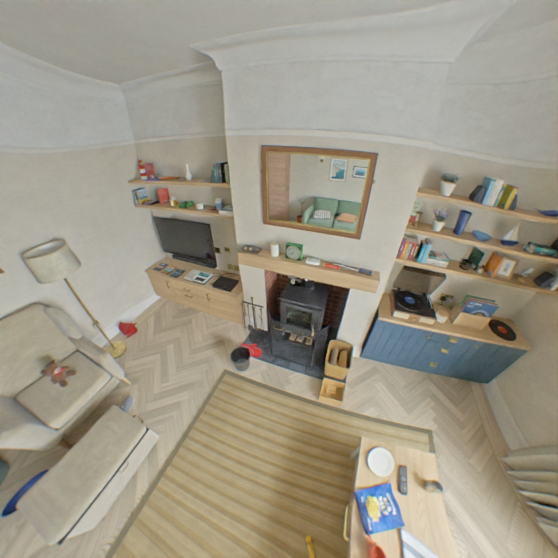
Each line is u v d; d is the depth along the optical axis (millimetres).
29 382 1512
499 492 1301
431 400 1943
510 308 1820
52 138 1500
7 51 1218
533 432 1395
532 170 1225
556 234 1361
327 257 1861
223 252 2742
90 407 1549
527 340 1624
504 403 1674
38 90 1382
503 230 1507
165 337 2587
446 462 1450
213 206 2369
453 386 2050
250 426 1775
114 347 2311
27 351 1484
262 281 2288
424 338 1906
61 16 904
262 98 1324
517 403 1556
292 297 2203
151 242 2900
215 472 1430
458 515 1207
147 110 1971
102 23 908
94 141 1820
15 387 1449
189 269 2899
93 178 1921
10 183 1345
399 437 1664
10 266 1424
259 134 1468
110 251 2316
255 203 1805
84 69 1380
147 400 1887
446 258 1653
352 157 1343
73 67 1353
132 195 2437
